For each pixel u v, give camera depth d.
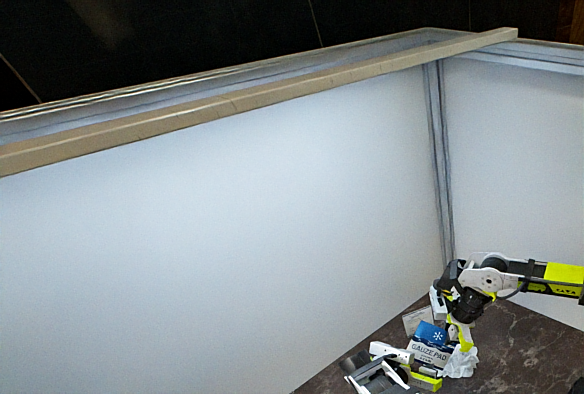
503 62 0.792
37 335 0.599
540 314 1.348
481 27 1.132
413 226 1.173
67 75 0.574
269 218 0.799
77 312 0.624
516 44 0.754
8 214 0.511
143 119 0.401
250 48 0.729
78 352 0.653
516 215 1.100
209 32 0.672
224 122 0.650
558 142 0.881
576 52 0.707
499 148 0.978
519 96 0.857
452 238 1.311
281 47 0.767
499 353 1.225
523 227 1.117
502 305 1.381
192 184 0.659
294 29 0.769
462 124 0.989
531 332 1.288
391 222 1.089
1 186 0.494
